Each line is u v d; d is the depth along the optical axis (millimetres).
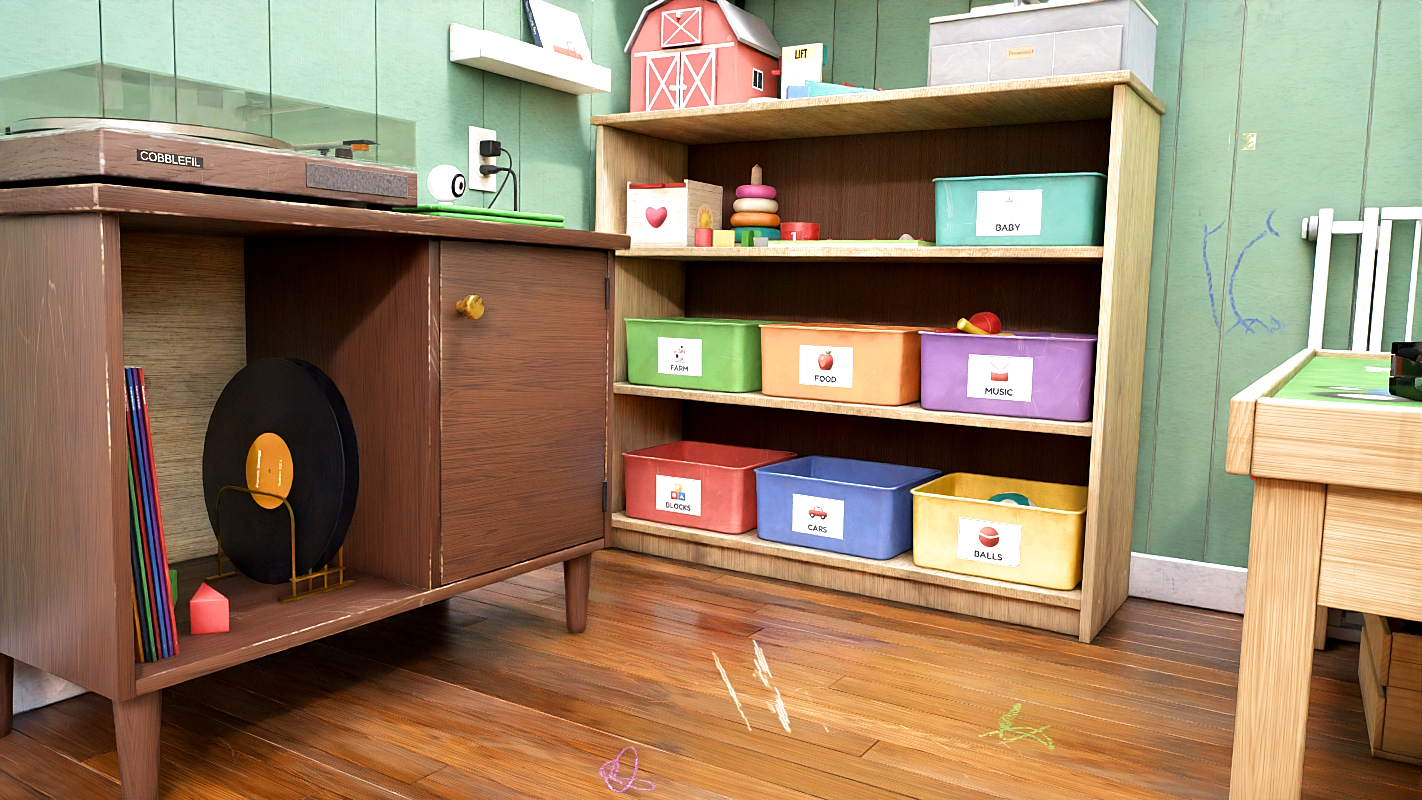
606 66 2253
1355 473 775
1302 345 1814
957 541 1851
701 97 2124
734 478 2092
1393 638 1288
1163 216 1917
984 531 1822
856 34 2210
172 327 1456
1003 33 1776
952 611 1864
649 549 2216
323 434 1316
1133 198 1736
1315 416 786
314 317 1463
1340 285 1777
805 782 1203
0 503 1137
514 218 1504
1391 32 1712
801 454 2333
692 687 1481
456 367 1388
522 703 1410
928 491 1964
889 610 1865
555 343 1554
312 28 1633
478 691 1448
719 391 2098
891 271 2185
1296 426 793
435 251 1341
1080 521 1753
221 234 1436
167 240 1441
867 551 1945
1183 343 1915
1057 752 1299
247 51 1543
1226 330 1876
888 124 2065
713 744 1298
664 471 2179
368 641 1638
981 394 1807
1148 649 1690
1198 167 1880
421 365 1355
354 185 1255
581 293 1596
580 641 1662
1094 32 1687
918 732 1347
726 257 2113
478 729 1324
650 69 2180
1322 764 1283
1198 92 1871
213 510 1436
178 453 1478
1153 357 1945
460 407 1400
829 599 1923
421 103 1829
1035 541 1777
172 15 1444
